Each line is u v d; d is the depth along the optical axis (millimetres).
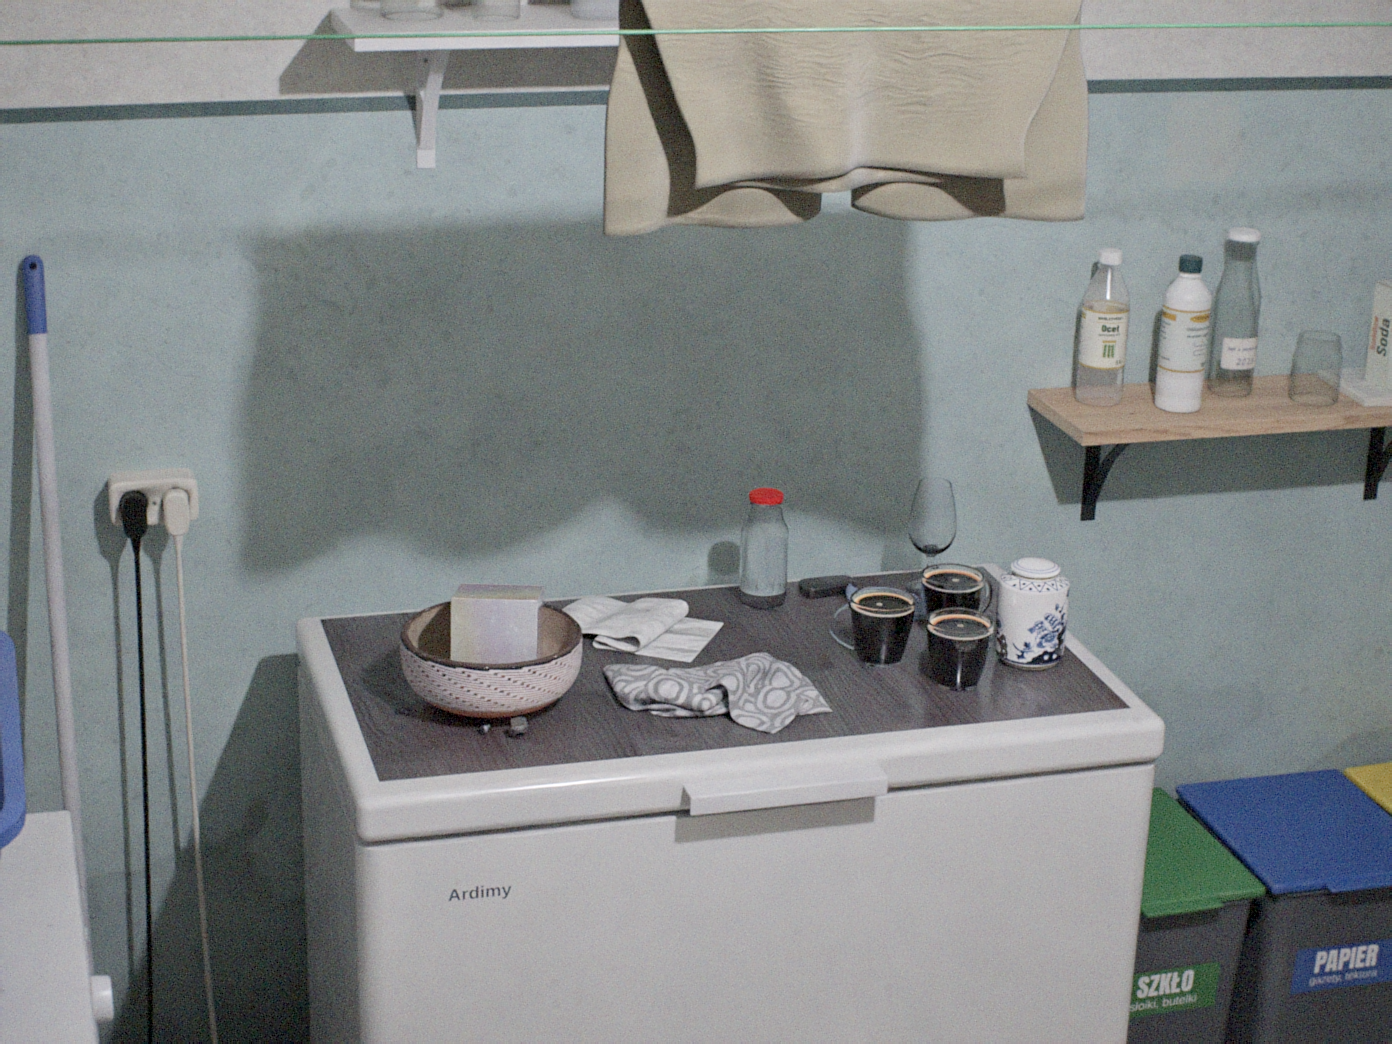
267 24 3153
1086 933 3172
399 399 3371
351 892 2936
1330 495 3835
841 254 3476
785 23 2492
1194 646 3860
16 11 3062
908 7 2528
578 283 3385
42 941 2510
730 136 2527
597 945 2979
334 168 3239
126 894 3508
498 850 2899
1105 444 3695
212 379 3290
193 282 3239
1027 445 3659
